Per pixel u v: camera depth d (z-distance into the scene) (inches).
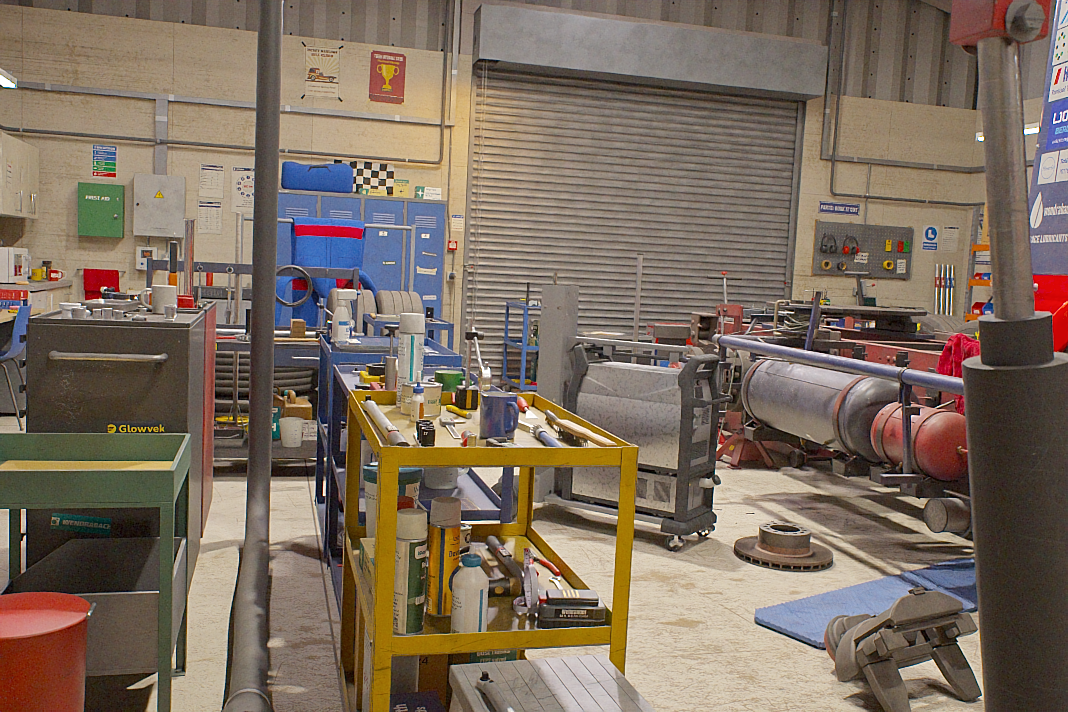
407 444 74.06
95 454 108.73
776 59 391.18
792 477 244.21
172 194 345.72
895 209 427.37
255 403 165.06
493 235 386.00
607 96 392.12
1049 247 124.96
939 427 157.27
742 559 169.79
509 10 361.76
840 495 226.31
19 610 83.41
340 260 286.65
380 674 72.33
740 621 139.67
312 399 260.32
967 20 29.12
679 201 404.68
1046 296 124.60
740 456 252.56
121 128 344.45
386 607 71.92
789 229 417.68
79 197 337.71
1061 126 124.90
